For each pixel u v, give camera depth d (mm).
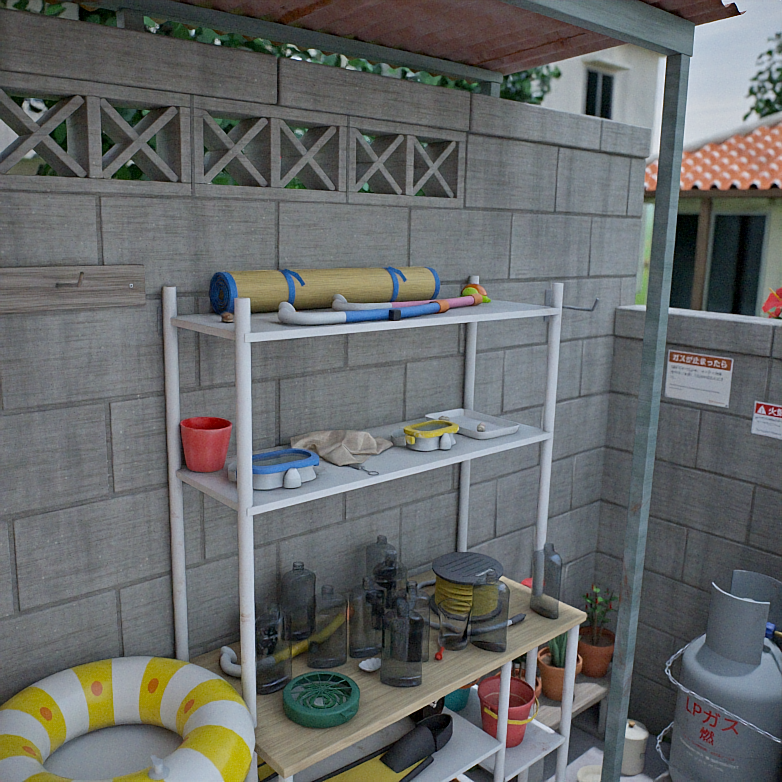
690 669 2241
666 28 1674
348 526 2020
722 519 2473
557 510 2644
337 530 1997
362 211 1877
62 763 1427
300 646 1784
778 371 2289
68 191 1422
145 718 1502
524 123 2186
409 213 1984
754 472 2377
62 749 1466
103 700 1480
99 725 1490
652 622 2710
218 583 1781
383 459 1738
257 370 1756
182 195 1572
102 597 1596
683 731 2266
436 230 2050
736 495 2429
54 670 1552
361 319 1541
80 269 1437
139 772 1234
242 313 1347
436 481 2214
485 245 2185
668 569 2639
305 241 1783
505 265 2256
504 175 2189
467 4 1659
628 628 2019
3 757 1248
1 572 1452
